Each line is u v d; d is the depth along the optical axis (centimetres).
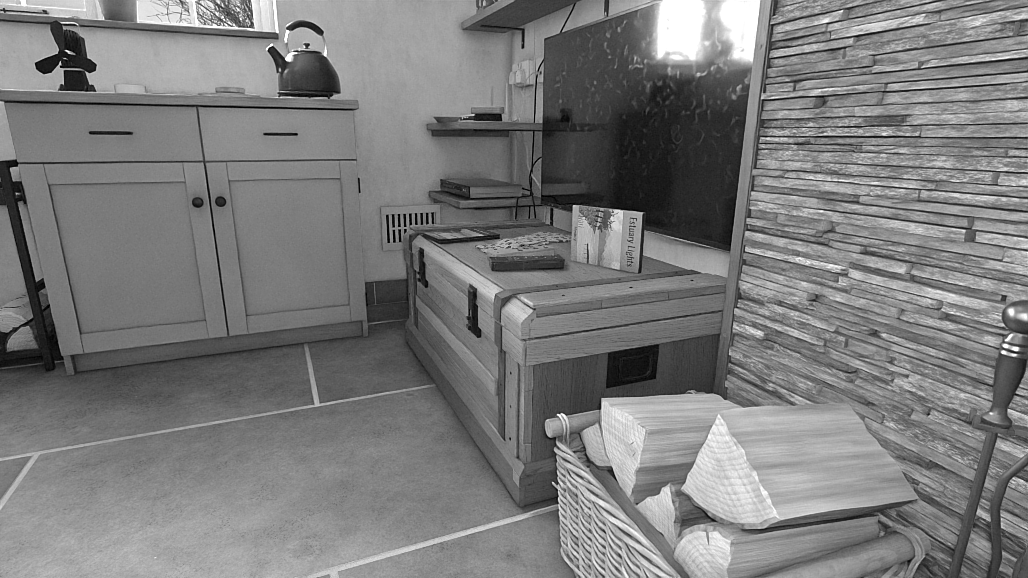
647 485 75.4
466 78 224.1
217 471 116.5
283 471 116.7
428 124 219.6
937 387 66.9
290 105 164.2
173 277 165.3
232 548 94.9
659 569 63.4
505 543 96.4
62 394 150.4
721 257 131.4
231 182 165.0
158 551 94.1
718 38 115.6
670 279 113.0
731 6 111.7
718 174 119.4
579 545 86.7
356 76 207.8
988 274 61.1
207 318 171.1
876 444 66.5
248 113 161.6
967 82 61.5
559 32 191.0
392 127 217.6
